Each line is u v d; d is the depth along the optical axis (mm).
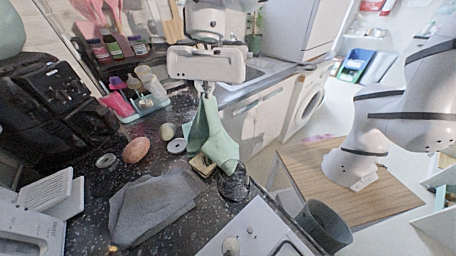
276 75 1004
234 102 793
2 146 375
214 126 402
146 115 688
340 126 1900
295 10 1035
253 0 265
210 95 367
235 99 786
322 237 393
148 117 675
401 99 357
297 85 1207
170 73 359
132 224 337
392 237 1016
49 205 327
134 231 326
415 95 330
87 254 309
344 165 547
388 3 2173
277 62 1218
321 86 1377
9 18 337
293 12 1050
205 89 874
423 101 322
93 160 496
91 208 379
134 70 669
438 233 967
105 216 363
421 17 2083
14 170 459
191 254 304
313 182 604
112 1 605
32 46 476
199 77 342
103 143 535
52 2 602
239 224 337
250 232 316
